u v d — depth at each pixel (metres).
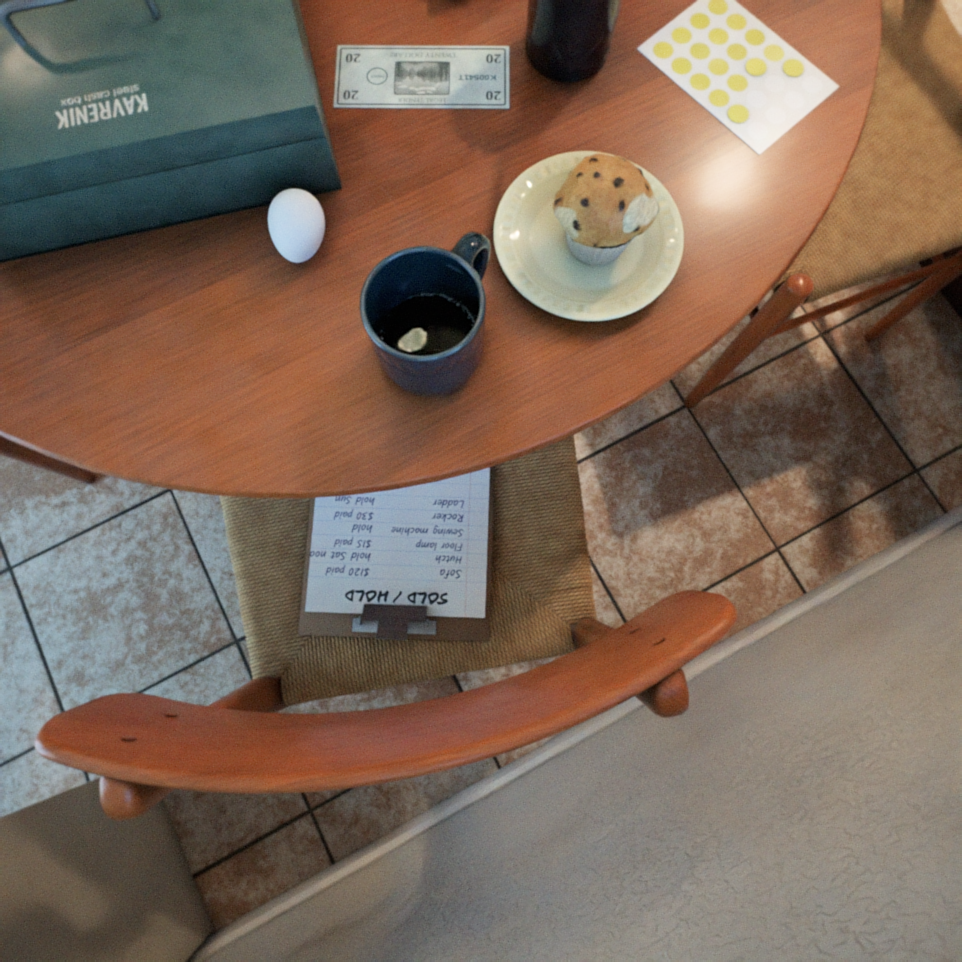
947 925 0.335
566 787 0.889
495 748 0.421
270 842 1.122
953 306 1.340
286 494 0.495
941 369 1.313
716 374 1.122
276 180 0.523
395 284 0.464
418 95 0.571
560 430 0.503
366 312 0.427
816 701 0.717
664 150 0.559
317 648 0.765
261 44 0.473
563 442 0.816
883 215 0.891
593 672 0.486
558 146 0.560
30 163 0.451
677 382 1.308
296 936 0.881
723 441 1.281
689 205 0.547
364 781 0.416
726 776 0.652
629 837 0.634
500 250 0.519
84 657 1.191
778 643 1.029
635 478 1.264
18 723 1.166
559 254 0.528
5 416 0.507
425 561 0.781
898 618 0.841
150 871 1.013
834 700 0.693
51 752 0.436
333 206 0.547
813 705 0.710
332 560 0.782
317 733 0.501
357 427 0.504
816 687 0.758
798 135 0.562
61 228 0.516
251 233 0.542
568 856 0.666
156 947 0.944
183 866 1.098
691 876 0.508
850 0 0.594
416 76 0.575
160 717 0.519
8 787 1.142
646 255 0.526
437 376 0.448
